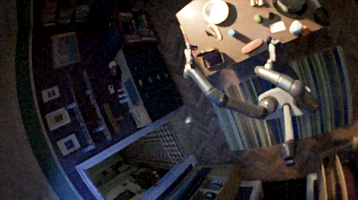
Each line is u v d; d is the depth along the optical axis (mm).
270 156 1958
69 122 1470
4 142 374
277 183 1973
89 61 1899
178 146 3253
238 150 2310
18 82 879
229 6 903
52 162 1101
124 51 1976
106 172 5558
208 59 1174
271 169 1997
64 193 1053
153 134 3728
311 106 604
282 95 961
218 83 2159
